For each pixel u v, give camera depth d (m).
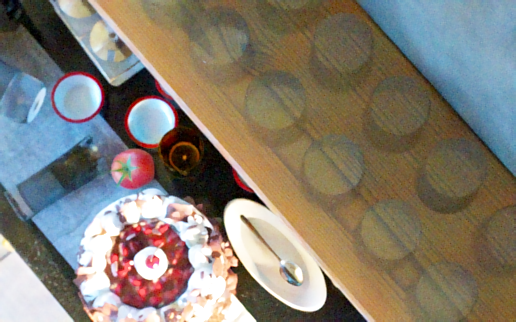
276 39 1.609
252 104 1.596
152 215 1.887
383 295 1.560
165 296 1.868
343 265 1.565
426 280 1.563
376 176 1.582
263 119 1.593
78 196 2.041
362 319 2.014
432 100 1.598
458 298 1.560
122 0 1.616
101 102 2.031
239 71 1.602
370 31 1.611
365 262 1.566
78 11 2.006
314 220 1.574
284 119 1.593
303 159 1.585
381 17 1.580
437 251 1.568
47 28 2.085
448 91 1.566
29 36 2.081
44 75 2.071
